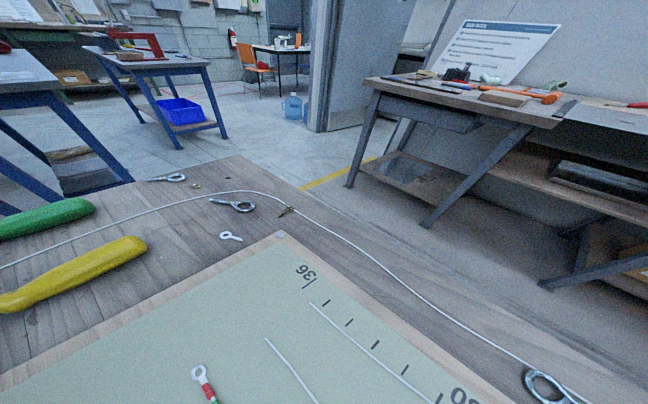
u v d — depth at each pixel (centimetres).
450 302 20.8
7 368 15.0
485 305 20.7
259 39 400.5
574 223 142.8
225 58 389.7
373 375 14.7
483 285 113.1
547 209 148.0
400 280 22.1
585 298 111.1
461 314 19.9
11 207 96.5
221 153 202.5
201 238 24.7
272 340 15.9
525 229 148.4
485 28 112.0
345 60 198.1
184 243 24.1
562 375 16.8
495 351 17.8
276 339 16.0
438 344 17.9
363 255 24.3
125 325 16.1
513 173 97.0
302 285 19.4
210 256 23.0
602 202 83.7
